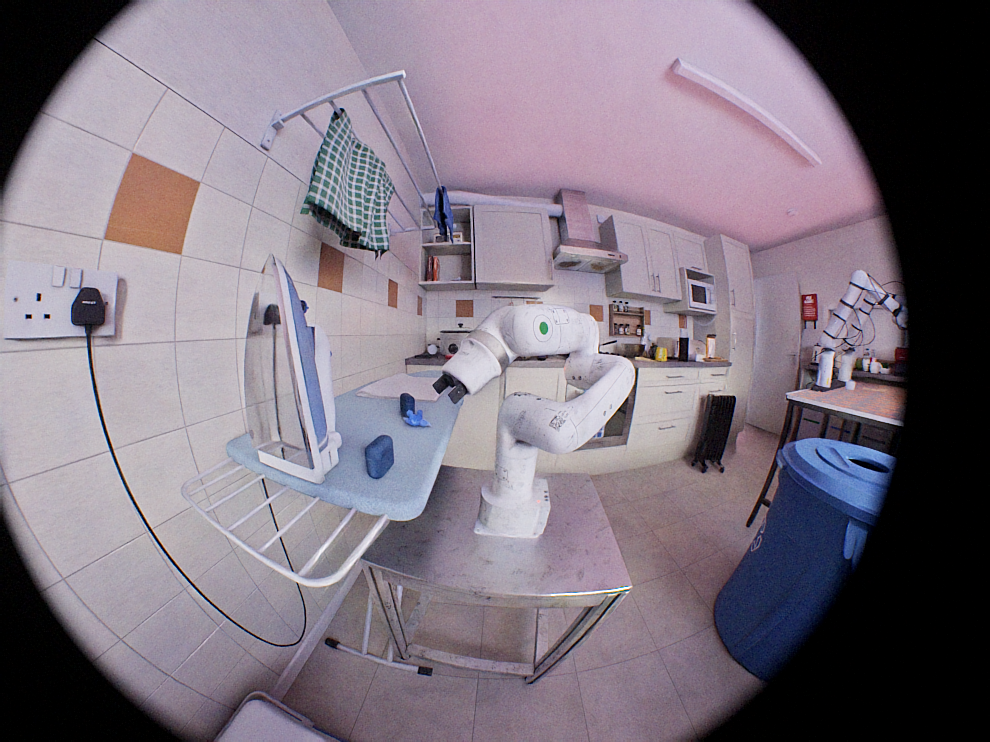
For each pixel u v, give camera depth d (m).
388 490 0.266
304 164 0.499
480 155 1.392
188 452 0.249
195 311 0.285
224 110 0.190
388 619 0.329
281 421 0.245
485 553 0.335
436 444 0.410
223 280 0.343
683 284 1.400
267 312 0.239
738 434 1.265
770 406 1.024
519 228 1.693
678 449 1.349
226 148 0.244
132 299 0.153
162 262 0.197
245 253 0.390
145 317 0.181
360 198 0.517
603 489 1.305
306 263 0.616
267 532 0.391
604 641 0.296
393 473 0.308
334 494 0.251
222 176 0.266
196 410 0.284
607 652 0.249
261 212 0.406
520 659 0.326
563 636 0.231
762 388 1.188
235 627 0.166
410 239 1.616
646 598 0.393
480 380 0.333
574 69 0.491
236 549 0.282
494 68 0.599
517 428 0.373
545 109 0.827
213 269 0.313
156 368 0.205
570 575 0.244
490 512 0.396
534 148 1.220
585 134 0.941
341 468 0.306
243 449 0.298
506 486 0.399
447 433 0.468
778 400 0.912
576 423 0.301
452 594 0.264
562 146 1.127
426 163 1.515
